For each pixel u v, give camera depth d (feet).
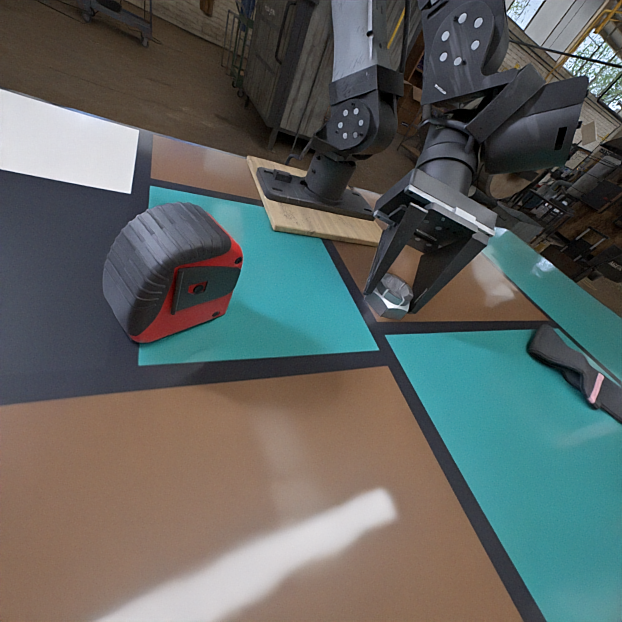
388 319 1.003
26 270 0.628
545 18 27.918
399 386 0.806
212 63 16.565
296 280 0.958
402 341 0.949
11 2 10.246
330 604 0.443
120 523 0.418
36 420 0.462
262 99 10.004
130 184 0.977
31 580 0.362
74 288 0.640
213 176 1.235
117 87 8.932
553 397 1.060
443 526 0.586
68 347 0.552
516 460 0.782
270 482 0.523
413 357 0.915
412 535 0.552
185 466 0.491
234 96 13.499
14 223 0.699
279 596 0.428
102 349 0.573
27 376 0.497
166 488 0.462
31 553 0.375
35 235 0.697
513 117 0.823
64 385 0.507
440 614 0.488
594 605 0.601
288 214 1.188
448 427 0.770
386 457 0.643
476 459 0.733
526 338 1.308
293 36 8.051
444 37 0.831
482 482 0.693
